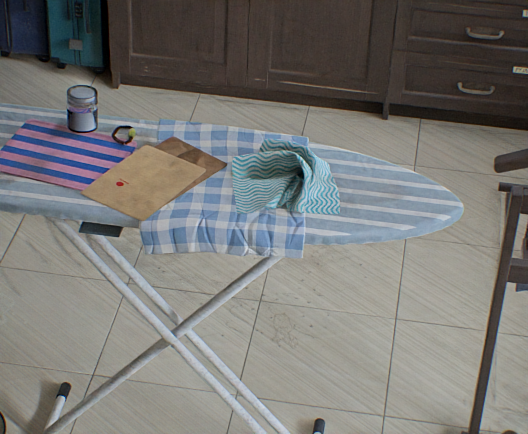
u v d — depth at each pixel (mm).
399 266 4099
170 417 3556
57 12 4790
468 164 4556
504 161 2768
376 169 2925
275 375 3697
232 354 3760
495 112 4647
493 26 4456
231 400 3231
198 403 3601
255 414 3574
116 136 2998
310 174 2820
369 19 4524
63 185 2835
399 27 4514
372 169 2924
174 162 2917
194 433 3512
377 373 3716
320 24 4558
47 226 4207
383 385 3679
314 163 2848
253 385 3663
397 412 3597
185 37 4677
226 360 3739
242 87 4825
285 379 3686
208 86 4846
